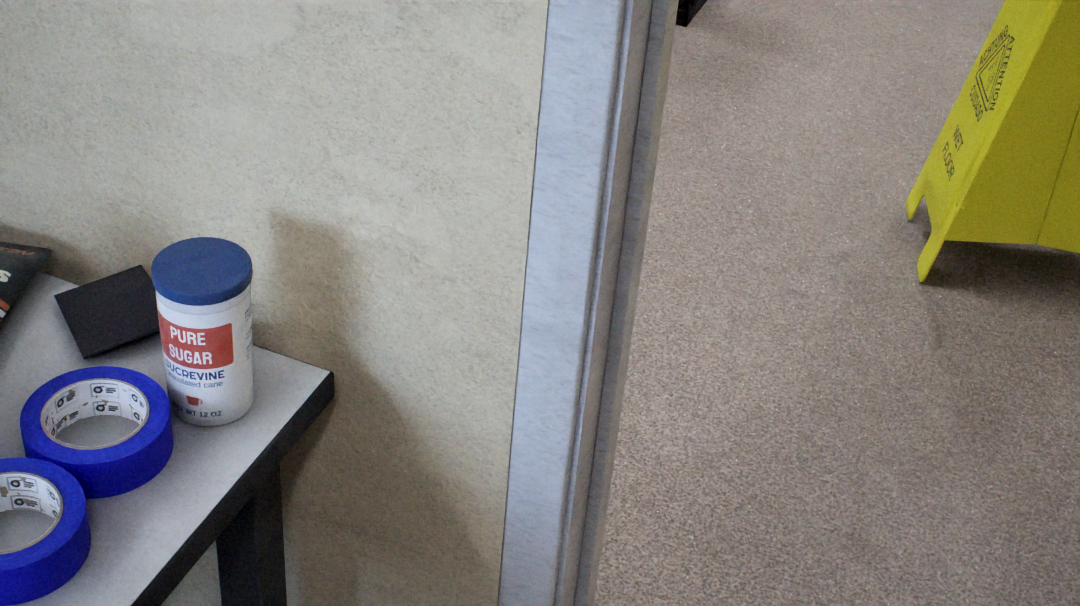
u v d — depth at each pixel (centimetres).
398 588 141.3
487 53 105.1
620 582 206.7
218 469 113.3
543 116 106.2
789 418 238.2
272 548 131.1
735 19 355.3
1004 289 272.9
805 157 305.3
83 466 107.5
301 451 135.9
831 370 249.1
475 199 112.6
